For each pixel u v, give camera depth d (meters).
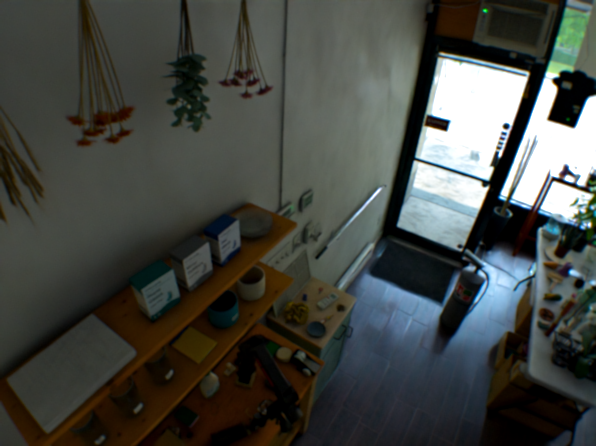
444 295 3.256
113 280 0.954
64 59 0.628
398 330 2.926
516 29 2.228
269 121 1.320
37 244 0.722
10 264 0.679
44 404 0.660
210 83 0.995
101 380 0.730
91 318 0.863
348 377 2.561
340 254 2.834
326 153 1.874
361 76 1.898
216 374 1.625
